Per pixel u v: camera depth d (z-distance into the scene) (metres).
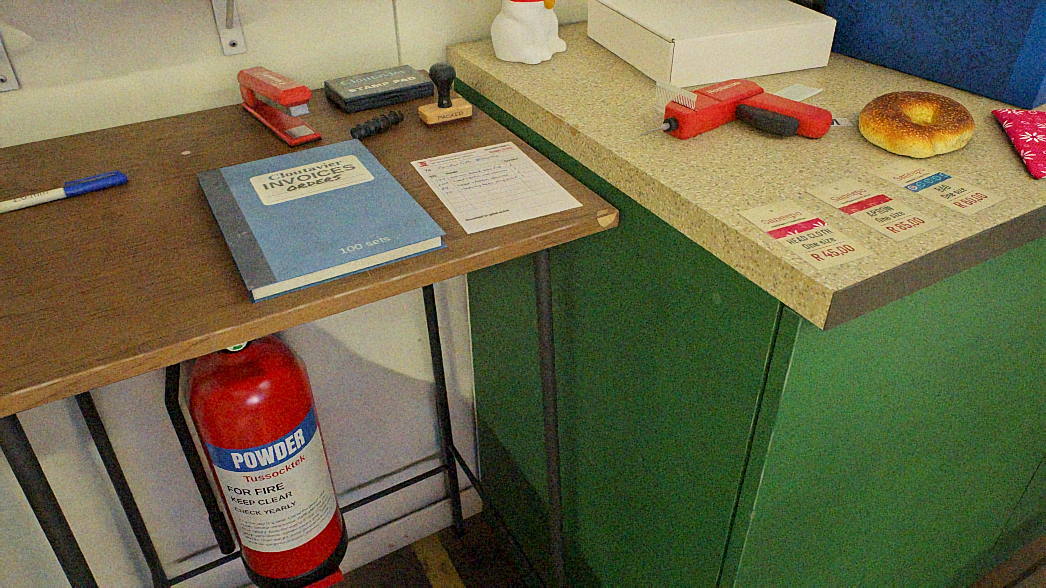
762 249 0.543
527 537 1.236
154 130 0.779
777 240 0.548
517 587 1.319
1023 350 0.785
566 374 0.909
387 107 0.825
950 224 0.565
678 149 0.680
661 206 0.636
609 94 0.795
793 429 0.612
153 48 0.785
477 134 0.762
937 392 0.725
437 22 0.925
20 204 0.638
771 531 0.694
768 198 0.602
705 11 0.864
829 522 0.756
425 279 0.564
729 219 0.575
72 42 0.747
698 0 0.905
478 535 1.409
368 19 0.881
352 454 1.220
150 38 0.779
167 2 0.771
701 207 0.591
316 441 0.981
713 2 0.897
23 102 0.752
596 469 0.913
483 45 0.939
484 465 1.334
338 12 0.860
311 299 0.529
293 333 1.048
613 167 0.684
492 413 1.207
